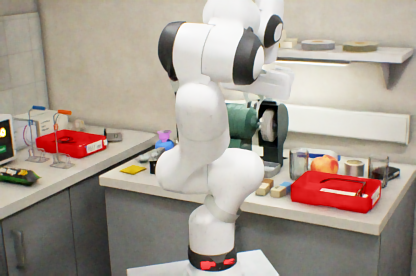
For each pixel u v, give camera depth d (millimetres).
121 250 2282
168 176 1422
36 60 2903
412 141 2215
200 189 1430
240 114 2181
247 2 1302
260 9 1595
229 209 1440
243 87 1748
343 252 1848
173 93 2651
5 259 2026
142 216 2190
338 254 1858
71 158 2419
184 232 2118
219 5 1260
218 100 1228
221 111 1248
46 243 2184
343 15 2214
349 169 2119
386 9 2137
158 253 2200
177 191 1447
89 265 2416
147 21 2617
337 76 2284
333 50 2121
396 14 2126
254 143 2526
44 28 2900
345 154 2350
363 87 2248
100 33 2752
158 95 2691
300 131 2371
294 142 2438
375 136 2232
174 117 2681
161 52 1239
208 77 1225
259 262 1722
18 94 2827
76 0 2767
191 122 1238
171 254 2172
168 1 2543
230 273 1469
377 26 2167
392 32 2148
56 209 2210
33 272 2142
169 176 1421
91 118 2908
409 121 2167
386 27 2153
